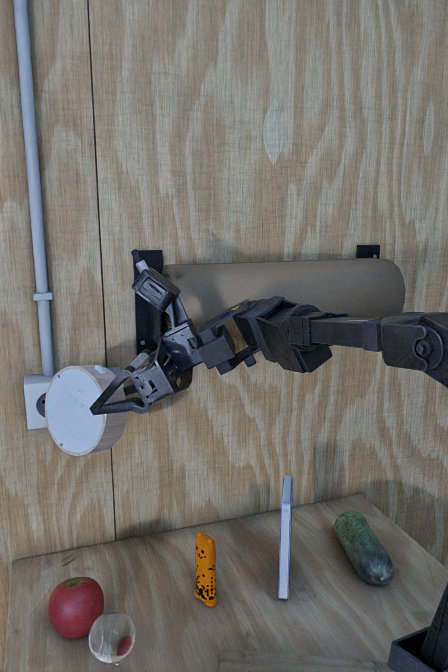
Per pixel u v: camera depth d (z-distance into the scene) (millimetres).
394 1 839
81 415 647
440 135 916
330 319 476
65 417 663
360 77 847
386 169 896
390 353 348
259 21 779
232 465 920
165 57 748
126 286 797
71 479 833
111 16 715
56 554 841
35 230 724
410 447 1040
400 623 698
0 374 766
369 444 1006
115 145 751
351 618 707
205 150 793
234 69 781
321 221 878
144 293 598
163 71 751
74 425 654
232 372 883
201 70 767
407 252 944
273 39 790
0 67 686
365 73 848
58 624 652
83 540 861
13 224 730
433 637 381
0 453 789
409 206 925
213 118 787
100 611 675
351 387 966
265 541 873
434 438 1055
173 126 771
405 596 747
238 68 783
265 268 756
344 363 950
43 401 765
